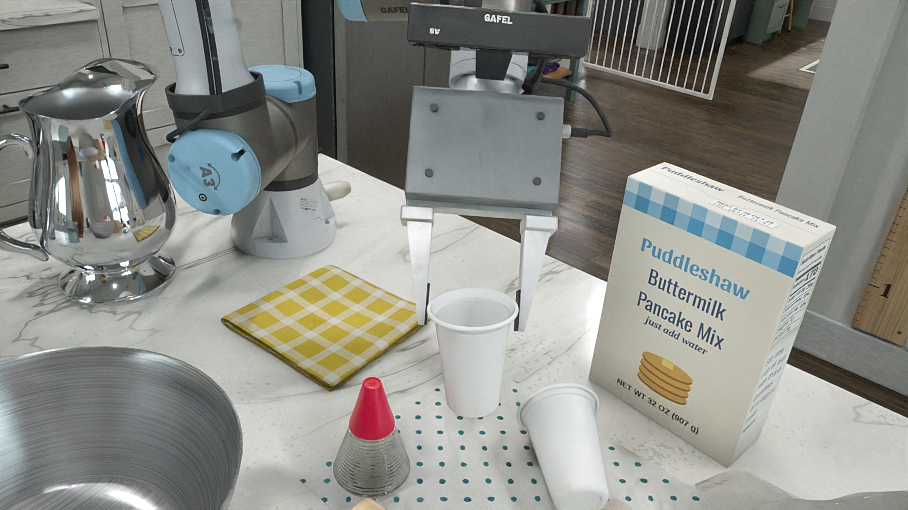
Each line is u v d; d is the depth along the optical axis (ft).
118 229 2.320
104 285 2.474
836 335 7.365
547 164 1.790
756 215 1.764
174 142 2.231
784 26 23.427
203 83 2.180
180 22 2.102
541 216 1.822
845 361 7.395
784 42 21.259
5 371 1.637
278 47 8.118
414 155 1.781
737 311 1.813
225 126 2.216
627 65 16.124
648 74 17.137
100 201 2.276
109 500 1.696
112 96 2.469
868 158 6.655
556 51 1.604
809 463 2.022
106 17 6.572
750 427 1.975
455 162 1.782
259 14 7.778
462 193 1.773
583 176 11.448
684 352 1.975
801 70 18.364
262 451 1.935
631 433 2.084
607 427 2.099
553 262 2.926
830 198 6.794
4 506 1.634
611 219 10.151
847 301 7.226
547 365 2.336
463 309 1.891
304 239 2.810
